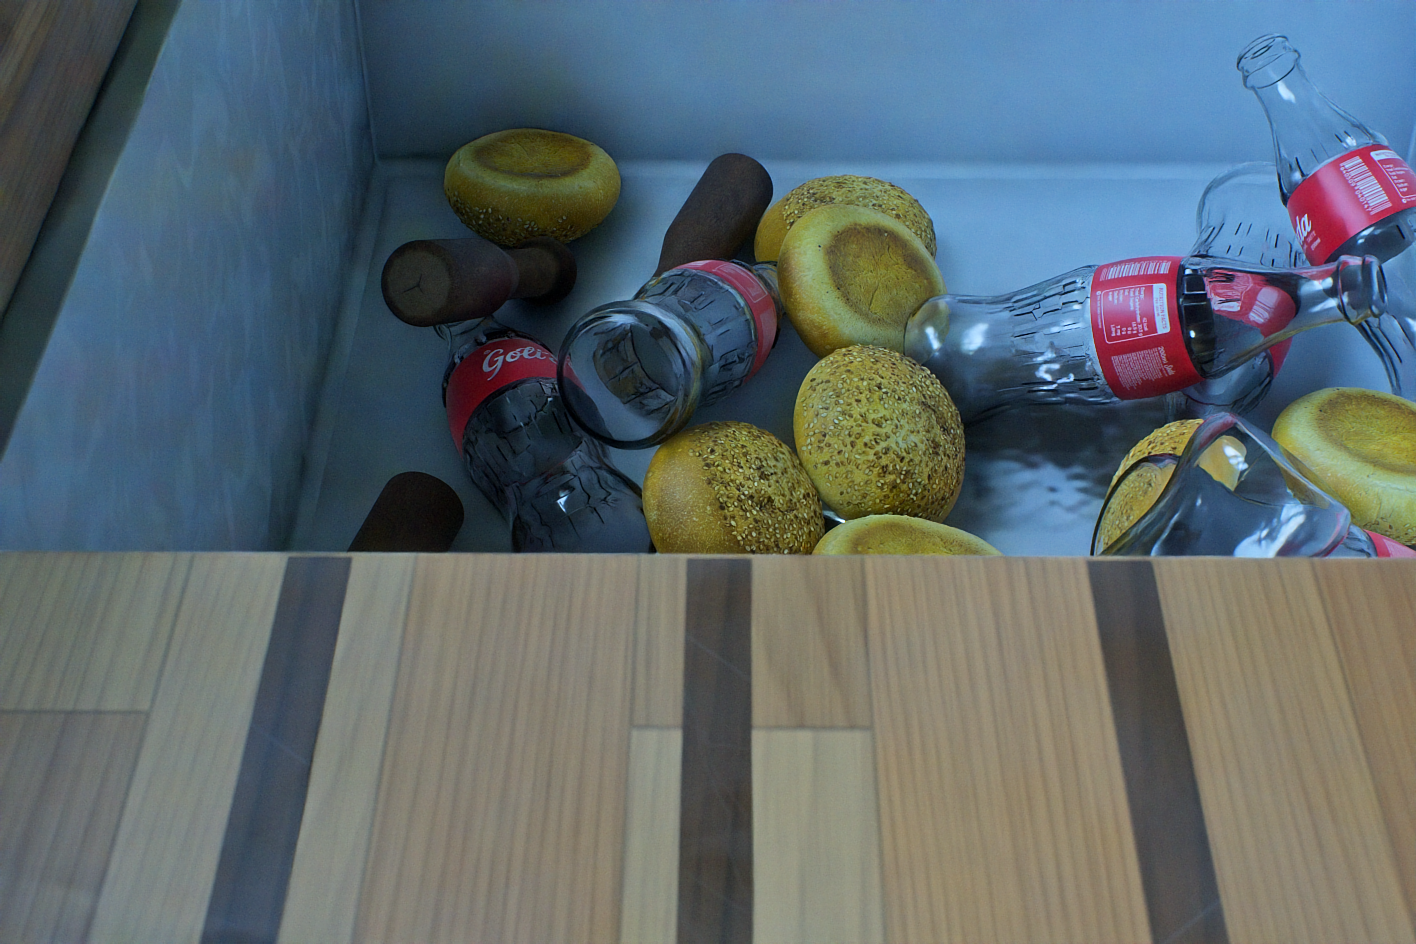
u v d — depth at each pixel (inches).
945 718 15.62
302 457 33.77
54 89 23.30
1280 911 14.33
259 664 16.04
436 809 15.00
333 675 15.95
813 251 34.63
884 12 38.53
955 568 16.80
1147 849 14.71
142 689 15.85
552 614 16.43
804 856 14.68
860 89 39.46
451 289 31.96
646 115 39.82
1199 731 15.53
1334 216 34.35
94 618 16.40
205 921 14.27
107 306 23.68
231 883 14.51
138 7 26.72
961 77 39.30
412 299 32.13
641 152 40.29
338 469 34.13
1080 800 15.05
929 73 39.25
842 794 15.09
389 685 15.88
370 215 39.28
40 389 21.44
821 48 38.97
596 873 14.58
